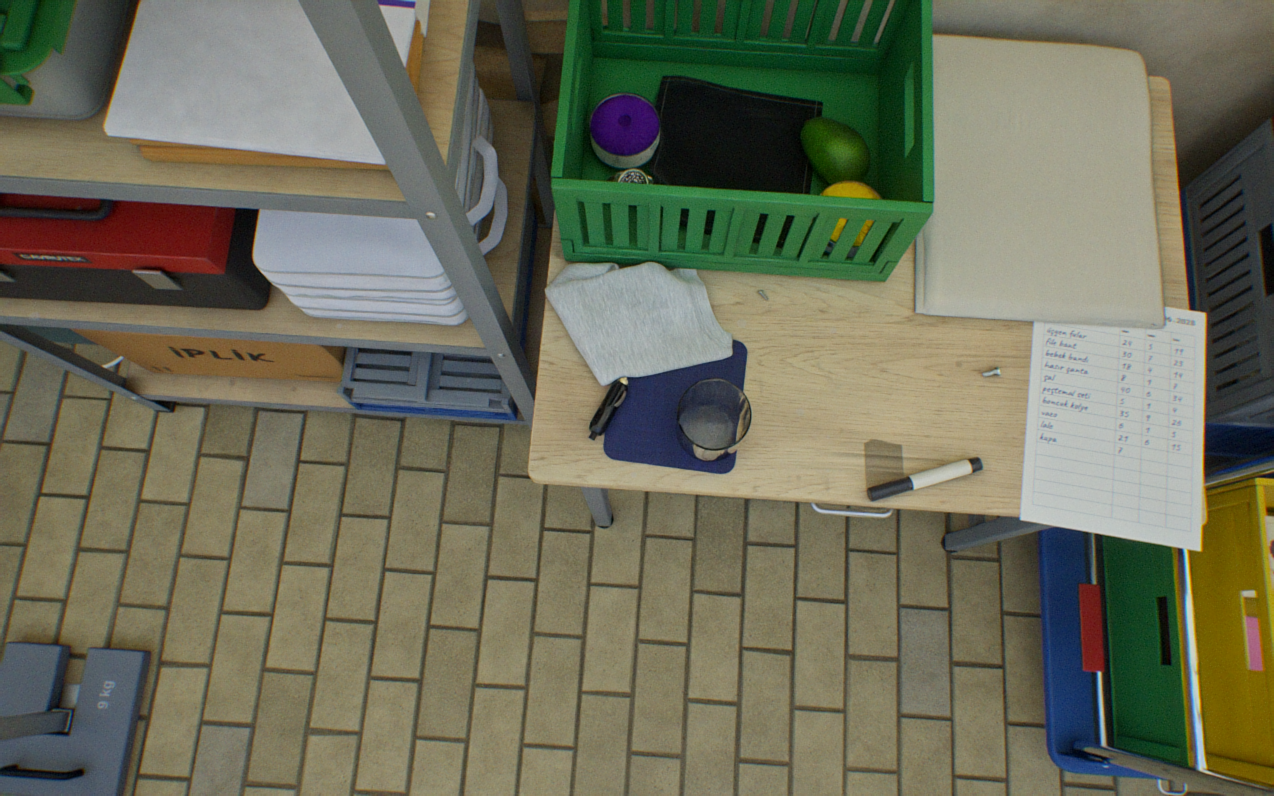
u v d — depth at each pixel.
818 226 0.976
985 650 1.711
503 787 1.643
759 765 1.657
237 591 1.724
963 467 1.047
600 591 1.731
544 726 1.669
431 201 0.812
